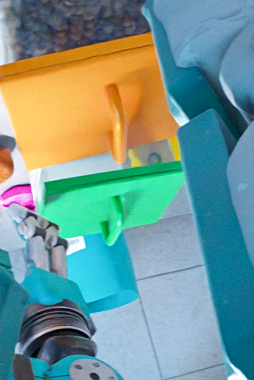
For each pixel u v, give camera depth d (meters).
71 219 0.749
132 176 0.687
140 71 0.480
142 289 1.277
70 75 0.460
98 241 0.984
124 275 0.967
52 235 0.622
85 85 0.478
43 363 0.477
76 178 0.672
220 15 0.060
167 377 1.218
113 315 1.251
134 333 1.243
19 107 0.483
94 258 0.973
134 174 0.687
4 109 0.740
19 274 1.260
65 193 0.669
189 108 0.057
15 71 0.449
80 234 0.810
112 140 0.558
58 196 0.671
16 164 0.885
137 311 1.259
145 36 0.460
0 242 1.173
